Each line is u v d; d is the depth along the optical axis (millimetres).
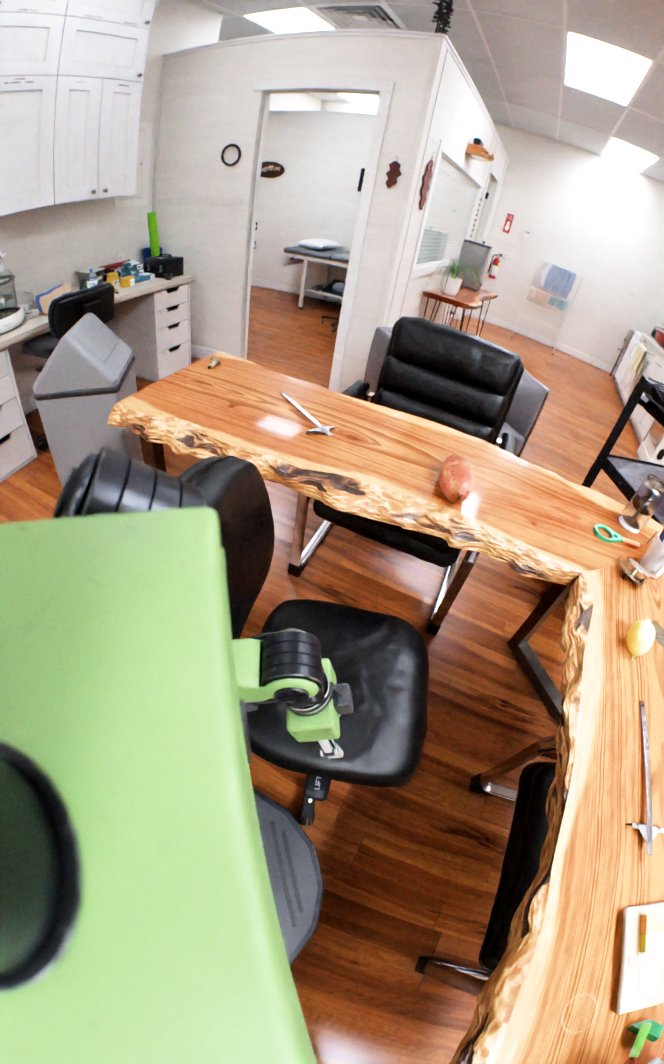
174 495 268
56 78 896
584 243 4334
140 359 2670
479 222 4366
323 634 1040
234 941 78
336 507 963
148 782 103
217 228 2341
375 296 2321
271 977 73
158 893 82
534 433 3115
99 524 166
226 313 2777
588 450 3130
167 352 2664
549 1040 269
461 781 1247
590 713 639
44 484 1882
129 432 1668
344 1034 662
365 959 831
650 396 1269
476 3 1059
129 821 94
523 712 1452
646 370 3654
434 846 1089
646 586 897
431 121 1561
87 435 1542
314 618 1069
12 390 1678
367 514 968
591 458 3036
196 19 1342
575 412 3694
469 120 2037
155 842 92
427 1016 711
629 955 341
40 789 91
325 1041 641
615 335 4957
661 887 419
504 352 1354
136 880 83
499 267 5093
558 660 1640
